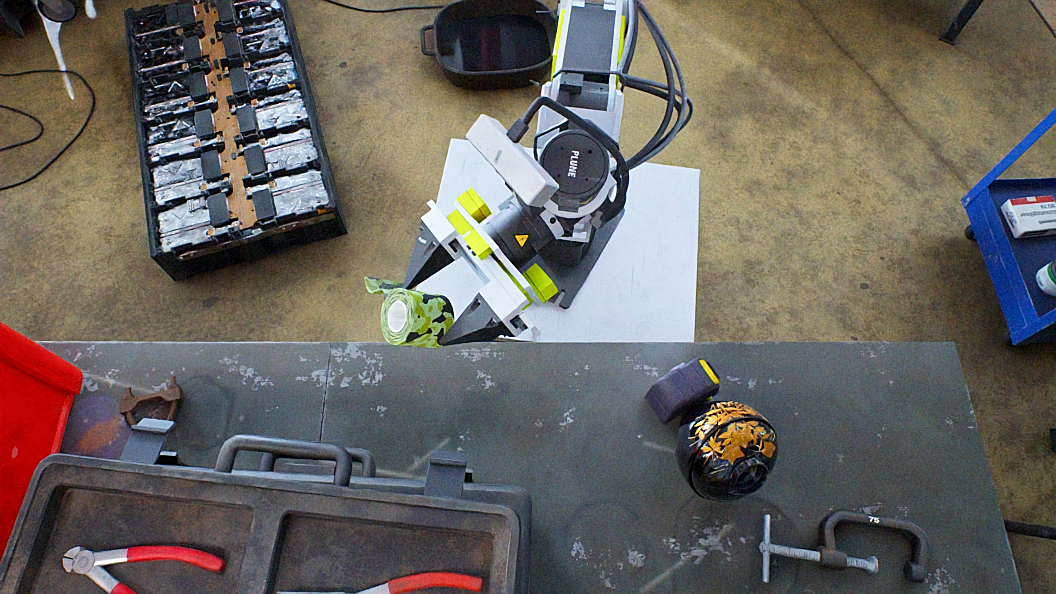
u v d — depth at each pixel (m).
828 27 2.448
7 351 0.782
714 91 2.316
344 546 0.697
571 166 0.604
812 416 0.925
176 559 0.681
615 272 1.127
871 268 2.037
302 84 2.120
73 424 0.911
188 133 2.057
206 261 1.963
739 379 0.947
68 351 0.955
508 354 0.959
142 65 2.169
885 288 2.010
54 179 2.148
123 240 2.056
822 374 0.950
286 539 0.698
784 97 2.309
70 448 0.898
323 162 1.998
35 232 2.066
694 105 2.290
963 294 2.004
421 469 0.892
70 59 2.359
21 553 0.665
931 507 0.875
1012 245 1.845
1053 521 1.731
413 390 0.936
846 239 2.078
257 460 0.894
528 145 2.215
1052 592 1.659
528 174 0.569
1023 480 1.776
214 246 1.905
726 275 2.023
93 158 2.182
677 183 1.201
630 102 2.293
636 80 0.713
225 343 0.962
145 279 2.002
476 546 0.698
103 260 2.027
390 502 0.689
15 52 2.372
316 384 0.939
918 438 0.913
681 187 1.198
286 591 0.678
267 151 2.029
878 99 2.311
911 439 0.913
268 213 1.928
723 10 2.477
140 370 0.944
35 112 2.260
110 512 0.708
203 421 0.915
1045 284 1.767
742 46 2.404
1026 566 1.685
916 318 1.970
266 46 2.207
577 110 0.659
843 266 2.039
